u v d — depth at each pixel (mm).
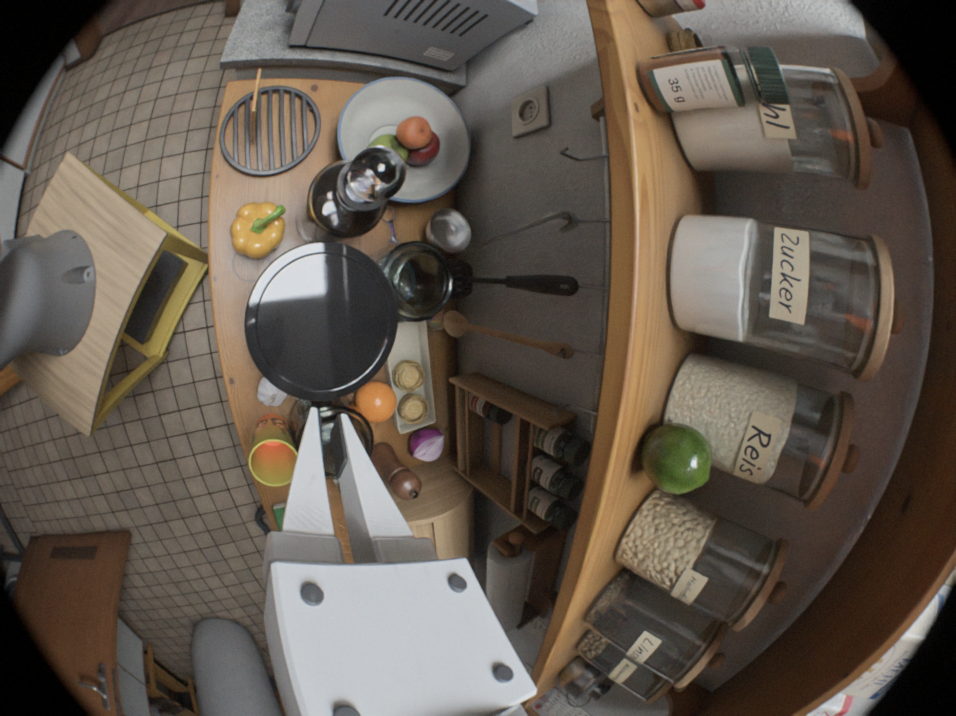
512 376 589
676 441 194
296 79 361
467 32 341
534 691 60
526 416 476
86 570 423
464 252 638
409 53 394
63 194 158
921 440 69
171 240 406
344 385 414
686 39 140
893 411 118
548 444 464
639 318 180
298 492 104
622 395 191
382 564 81
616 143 153
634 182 153
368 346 424
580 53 311
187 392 994
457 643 67
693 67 103
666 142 168
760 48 63
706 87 108
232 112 311
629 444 214
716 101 114
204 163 805
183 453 1008
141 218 319
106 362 328
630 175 153
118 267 312
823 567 169
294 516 94
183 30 384
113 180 539
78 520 571
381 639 59
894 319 76
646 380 205
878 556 78
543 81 380
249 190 393
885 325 71
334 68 388
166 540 951
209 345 1027
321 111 414
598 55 136
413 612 71
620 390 191
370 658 53
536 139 428
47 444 465
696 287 175
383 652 56
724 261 155
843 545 153
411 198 499
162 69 447
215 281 401
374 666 51
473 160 558
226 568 1175
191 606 1021
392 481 549
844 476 168
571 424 483
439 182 537
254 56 271
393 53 387
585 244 412
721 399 200
